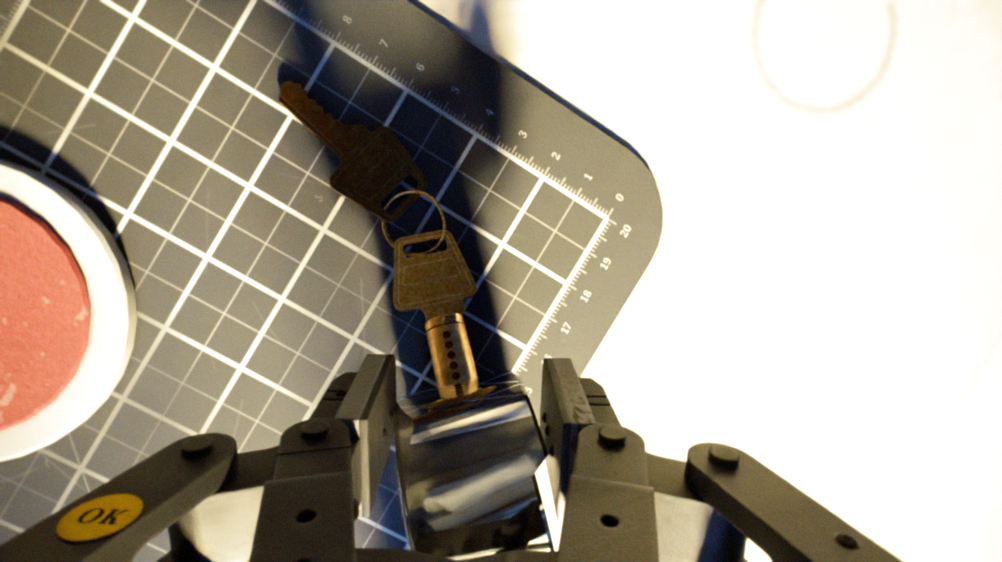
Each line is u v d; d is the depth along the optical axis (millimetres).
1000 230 208
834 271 202
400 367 185
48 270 161
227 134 171
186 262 174
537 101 181
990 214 207
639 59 186
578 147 185
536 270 187
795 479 208
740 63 190
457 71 178
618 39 185
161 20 166
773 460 207
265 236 176
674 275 195
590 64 185
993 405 215
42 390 164
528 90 181
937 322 209
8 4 161
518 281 187
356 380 127
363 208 178
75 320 163
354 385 125
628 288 191
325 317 180
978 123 203
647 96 188
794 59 193
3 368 162
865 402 209
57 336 163
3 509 175
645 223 190
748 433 204
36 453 174
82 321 163
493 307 186
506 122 181
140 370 175
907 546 217
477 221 183
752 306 200
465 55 177
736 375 201
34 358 163
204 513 93
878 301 205
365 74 174
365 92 175
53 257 161
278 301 178
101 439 176
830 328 204
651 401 199
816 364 205
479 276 185
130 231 171
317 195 176
